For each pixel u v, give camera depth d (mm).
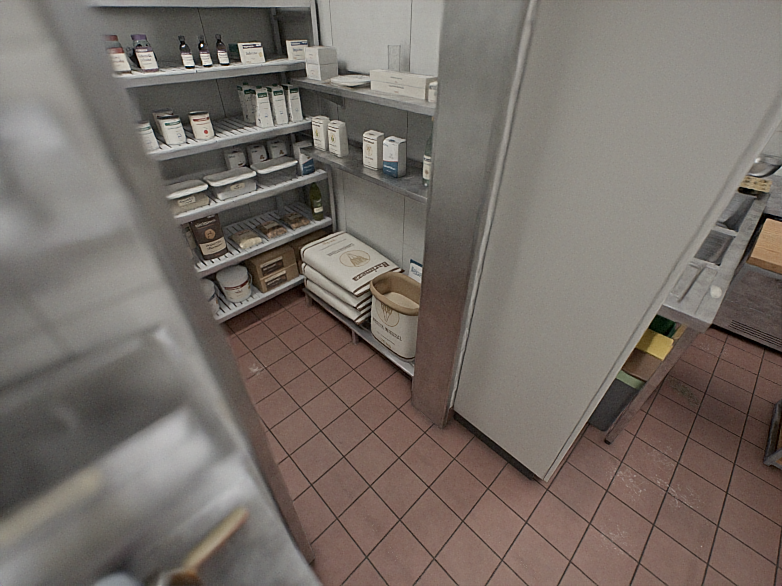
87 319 493
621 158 876
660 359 1707
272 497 1052
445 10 932
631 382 1655
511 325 1372
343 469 1762
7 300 424
